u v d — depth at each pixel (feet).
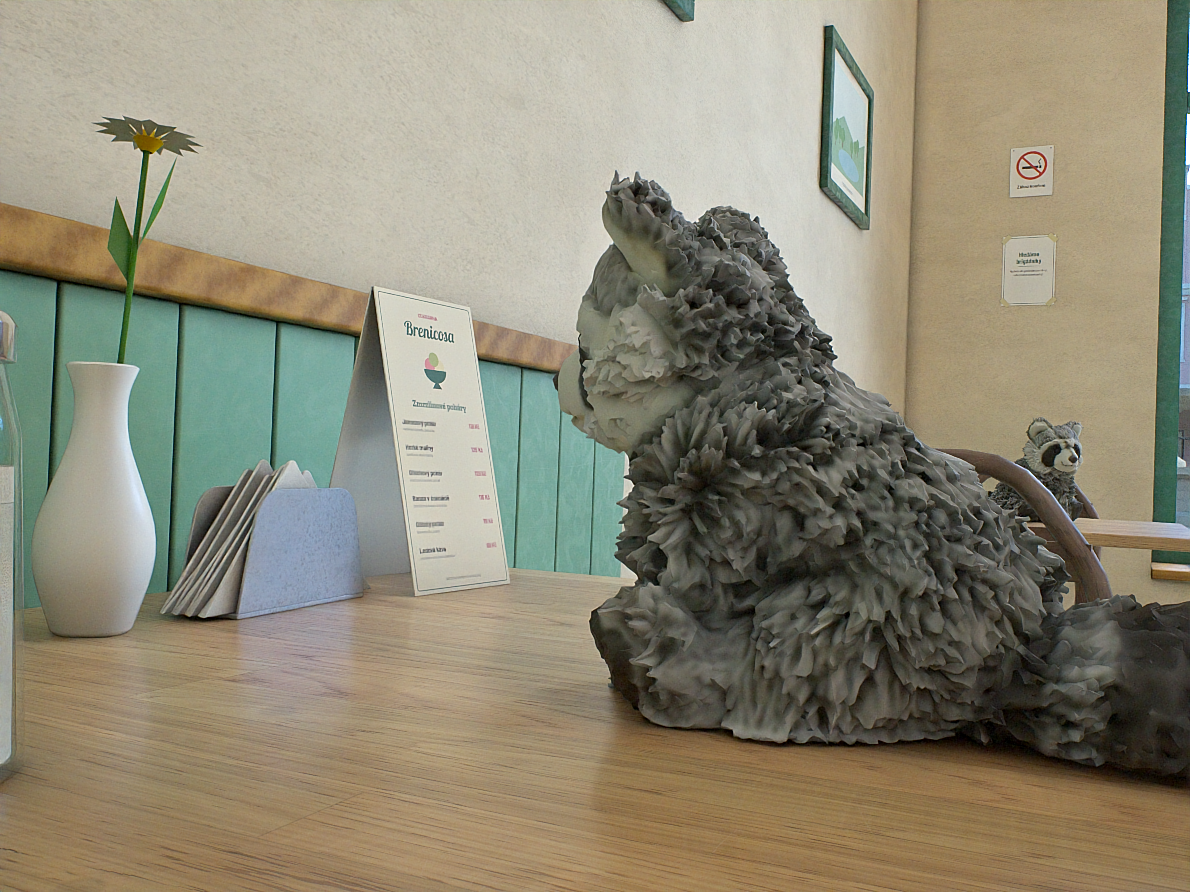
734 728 1.212
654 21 4.932
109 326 2.248
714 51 5.669
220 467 2.539
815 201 7.649
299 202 2.823
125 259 1.797
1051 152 10.644
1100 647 1.154
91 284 2.196
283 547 2.019
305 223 2.846
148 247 2.272
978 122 10.961
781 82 6.804
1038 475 7.059
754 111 6.317
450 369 2.565
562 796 0.984
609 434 1.385
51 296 2.123
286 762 1.058
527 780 1.028
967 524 1.206
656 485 1.333
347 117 2.989
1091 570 3.599
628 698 1.269
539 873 0.800
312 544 2.102
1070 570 3.661
